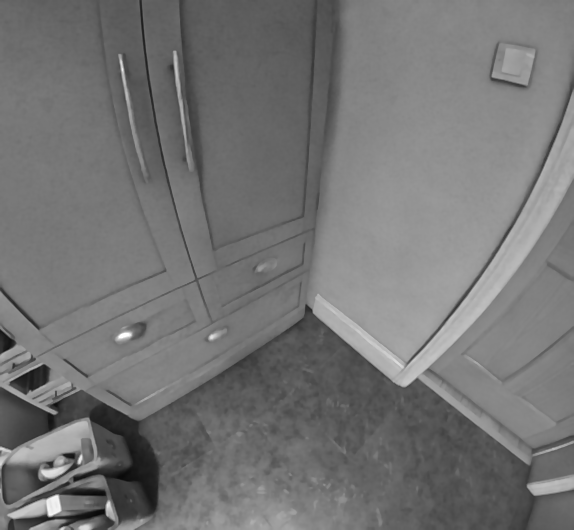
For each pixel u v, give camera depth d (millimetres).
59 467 428
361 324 1014
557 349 457
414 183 569
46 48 155
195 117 389
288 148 590
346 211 820
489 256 470
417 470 624
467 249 515
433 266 622
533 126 276
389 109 521
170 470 617
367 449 716
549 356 485
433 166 504
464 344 782
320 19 394
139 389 670
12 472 308
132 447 655
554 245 415
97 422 698
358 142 650
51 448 453
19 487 293
